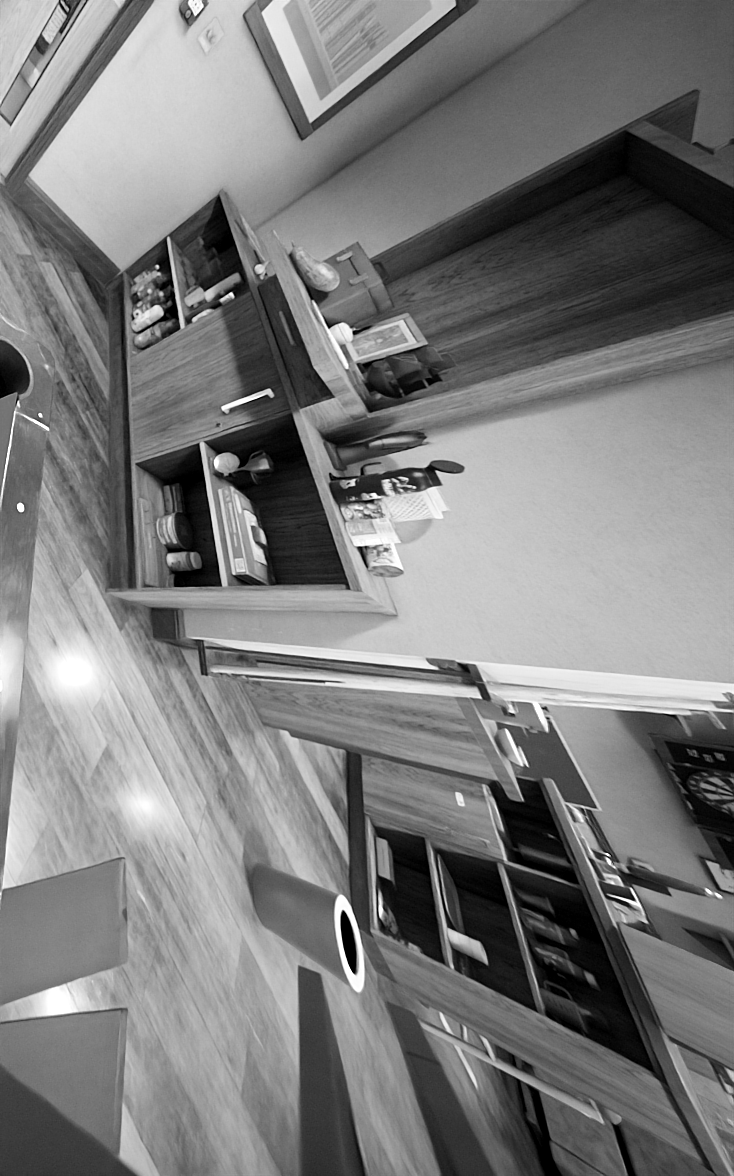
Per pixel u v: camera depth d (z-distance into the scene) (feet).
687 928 9.826
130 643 5.389
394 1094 5.697
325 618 4.285
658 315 3.281
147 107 6.224
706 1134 4.205
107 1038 3.382
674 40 3.939
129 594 5.232
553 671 3.164
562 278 3.837
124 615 5.514
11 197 7.712
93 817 4.065
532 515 3.423
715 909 9.391
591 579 3.059
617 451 3.205
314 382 4.257
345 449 4.443
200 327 6.051
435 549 3.819
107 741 4.533
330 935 4.532
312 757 7.714
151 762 4.867
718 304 3.070
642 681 2.931
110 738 4.577
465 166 5.028
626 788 9.743
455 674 3.520
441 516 3.637
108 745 4.522
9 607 1.282
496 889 6.517
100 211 7.774
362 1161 0.205
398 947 6.054
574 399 3.502
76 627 4.841
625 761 9.600
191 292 7.460
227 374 5.263
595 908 5.523
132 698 5.042
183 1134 3.531
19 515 1.455
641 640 2.795
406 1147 5.460
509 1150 7.343
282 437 4.783
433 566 3.783
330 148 6.327
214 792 5.443
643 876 5.824
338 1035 5.354
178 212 7.563
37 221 8.090
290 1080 4.541
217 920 4.669
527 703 4.567
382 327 4.847
